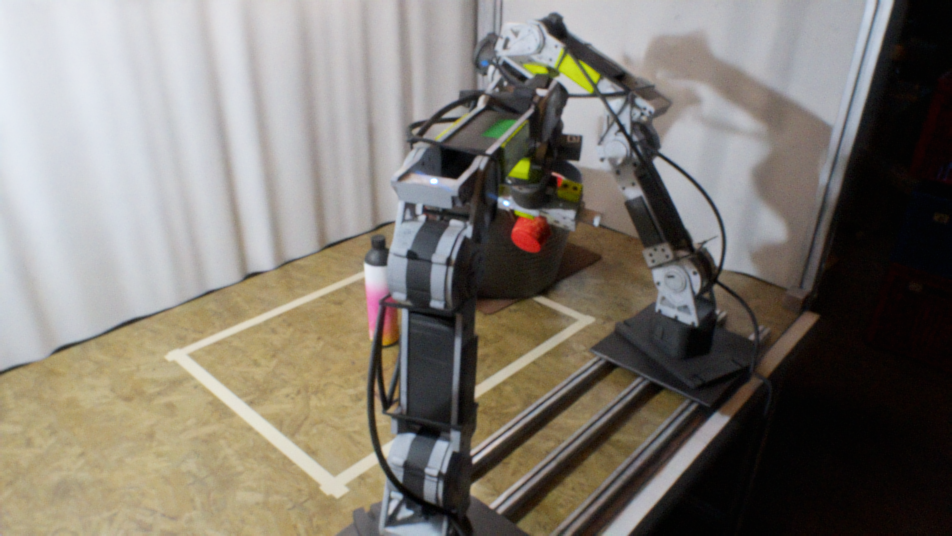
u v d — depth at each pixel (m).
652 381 1.095
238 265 1.401
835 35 1.196
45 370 1.129
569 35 1.118
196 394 1.080
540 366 1.163
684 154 1.476
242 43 1.242
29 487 0.899
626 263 1.513
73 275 1.160
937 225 2.491
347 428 1.015
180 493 0.896
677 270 1.073
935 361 2.660
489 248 1.266
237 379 1.117
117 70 1.102
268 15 1.268
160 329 1.246
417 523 0.719
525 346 1.216
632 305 1.350
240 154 1.329
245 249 1.418
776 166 1.356
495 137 0.664
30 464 0.936
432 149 0.634
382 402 0.675
